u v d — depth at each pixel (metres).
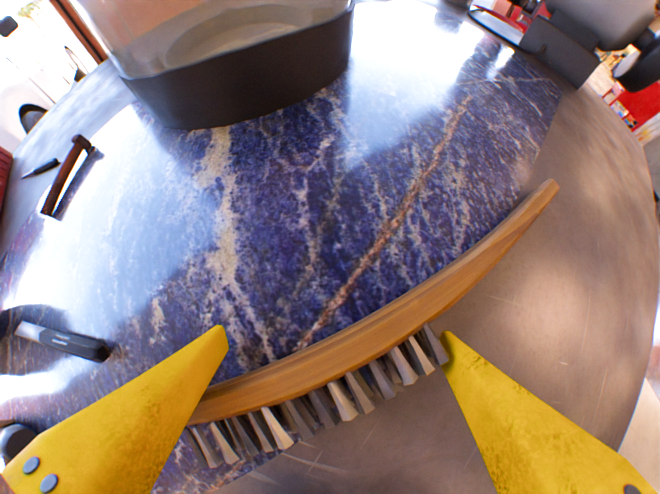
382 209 0.119
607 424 0.063
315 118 0.141
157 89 0.100
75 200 0.126
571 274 0.106
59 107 0.205
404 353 0.089
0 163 0.136
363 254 0.111
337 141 0.134
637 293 0.096
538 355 0.091
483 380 0.054
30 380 0.071
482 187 0.125
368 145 0.133
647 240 0.115
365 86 0.155
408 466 0.076
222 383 0.076
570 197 0.127
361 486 0.073
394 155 0.131
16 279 0.100
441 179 0.126
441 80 0.164
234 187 0.124
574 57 0.179
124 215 0.119
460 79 0.167
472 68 0.179
